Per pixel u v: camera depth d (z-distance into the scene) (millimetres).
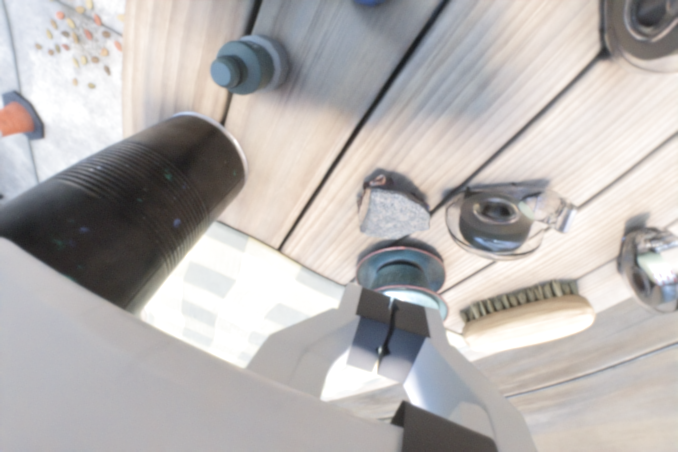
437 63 156
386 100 178
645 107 138
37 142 1355
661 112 136
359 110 186
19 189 1733
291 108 194
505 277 278
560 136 169
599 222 208
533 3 121
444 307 235
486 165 200
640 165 166
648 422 252
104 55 949
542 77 147
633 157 163
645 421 255
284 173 236
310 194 248
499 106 166
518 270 268
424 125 185
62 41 918
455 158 198
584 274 259
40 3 807
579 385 358
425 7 137
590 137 163
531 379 436
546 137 172
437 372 52
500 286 290
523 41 136
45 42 923
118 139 1253
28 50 953
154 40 171
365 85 174
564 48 132
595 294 272
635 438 255
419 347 59
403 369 62
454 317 349
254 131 212
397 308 68
